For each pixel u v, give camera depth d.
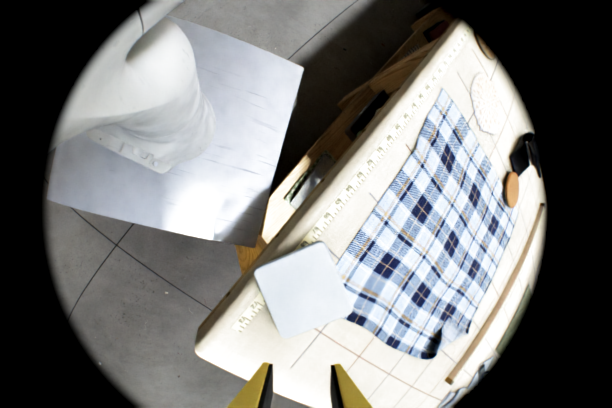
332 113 1.233
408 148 0.337
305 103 1.177
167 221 0.385
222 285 1.141
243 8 1.015
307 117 1.189
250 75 0.402
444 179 0.370
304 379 0.324
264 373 0.098
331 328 0.328
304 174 0.895
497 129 0.412
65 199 0.324
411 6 1.340
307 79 1.165
